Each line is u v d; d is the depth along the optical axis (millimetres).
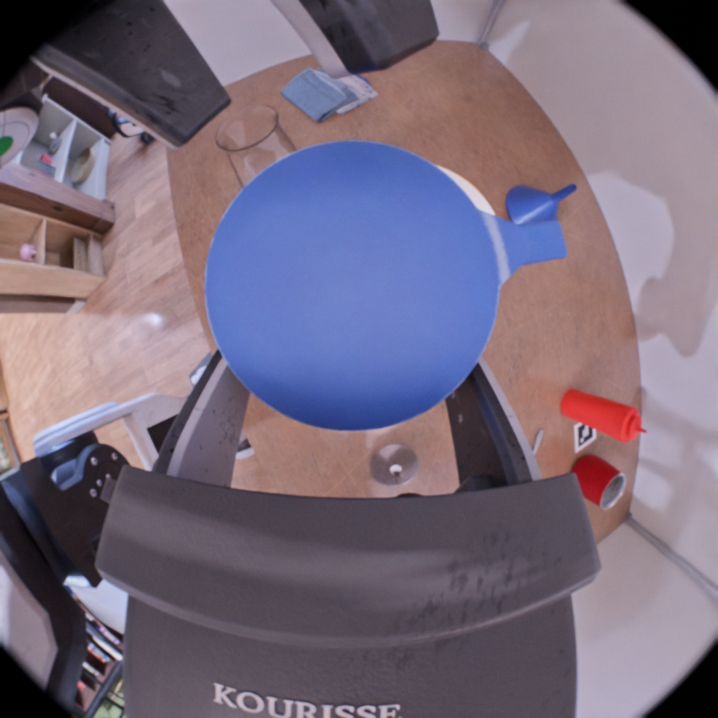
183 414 60
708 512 153
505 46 246
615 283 378
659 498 335
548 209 308
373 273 67
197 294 383
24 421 1200
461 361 72
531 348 395
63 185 563
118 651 515
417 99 335
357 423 79
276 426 410
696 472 219
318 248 65
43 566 61
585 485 366
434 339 70
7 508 53
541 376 401
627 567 325
